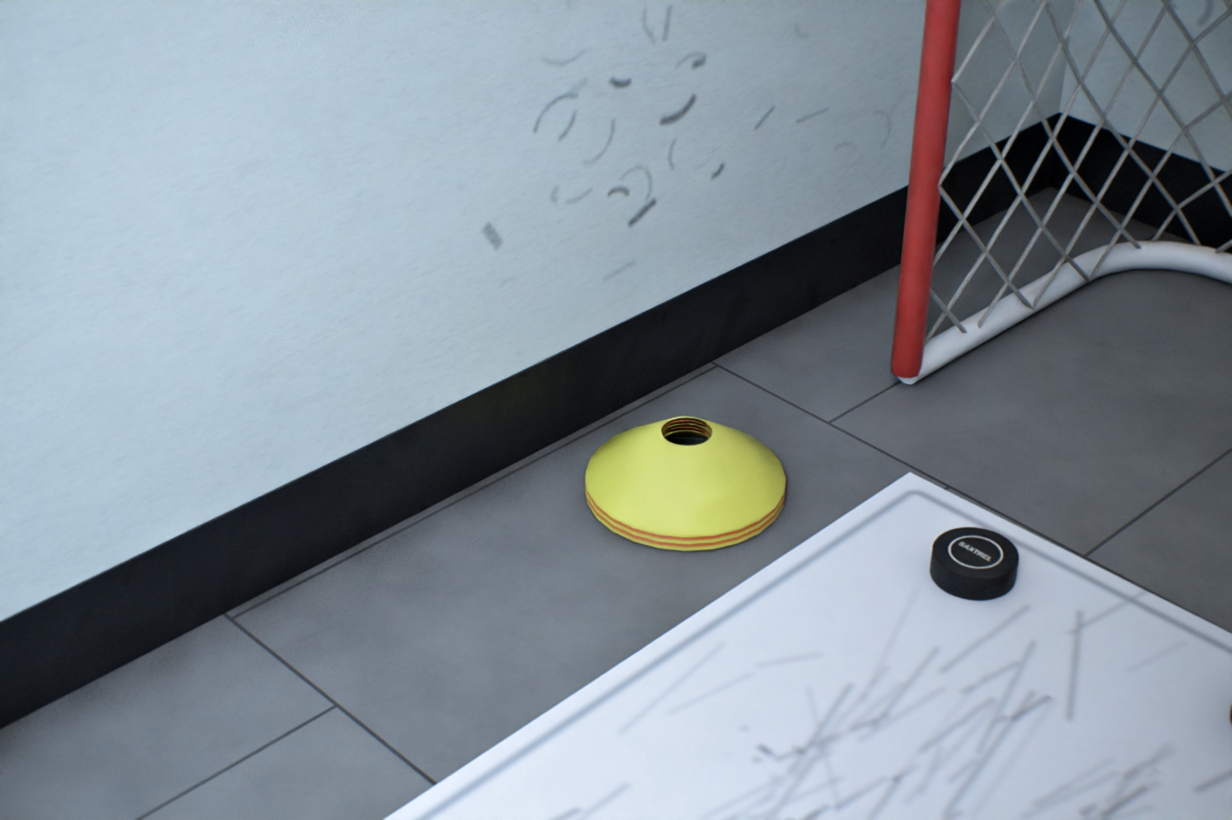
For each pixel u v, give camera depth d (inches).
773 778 57.70
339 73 58.74
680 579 66.25
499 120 64.43
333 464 65.31
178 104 55.01
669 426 70.01
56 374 55.81
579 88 66.56
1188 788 57.44
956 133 84.89
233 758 58.59
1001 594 65.13
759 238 77.62
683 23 69.03
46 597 58.92
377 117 60.54
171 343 58.36
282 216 59.43
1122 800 57.00
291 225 59.84
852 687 61.23
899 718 60.00
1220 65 83.25
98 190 54.27
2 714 59.41
